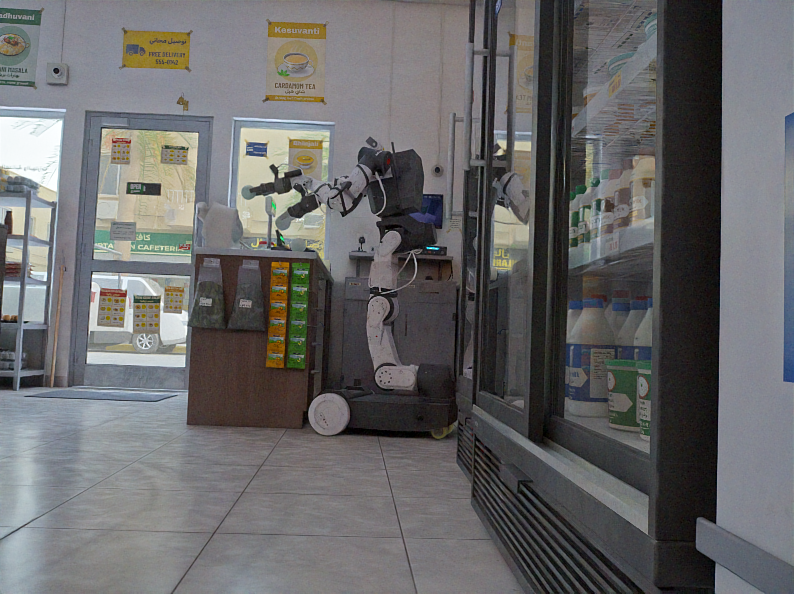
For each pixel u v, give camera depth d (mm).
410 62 5786
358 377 5175
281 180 3907
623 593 1131
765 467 557
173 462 2616
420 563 1558
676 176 708
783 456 534
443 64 5796
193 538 1674
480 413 1777
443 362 5205
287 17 5768
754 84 597
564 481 1006
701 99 714
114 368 5580
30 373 5278
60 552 1526
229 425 3668
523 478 1241
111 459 2621
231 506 1996
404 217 3681
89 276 5615
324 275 4790
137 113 5694
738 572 578
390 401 3535
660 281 703
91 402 4523
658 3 734
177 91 5697
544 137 1320
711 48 717
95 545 1586
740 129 618
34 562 1454
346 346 5184
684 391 696
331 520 1891
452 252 5709
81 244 5616
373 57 5776
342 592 1362
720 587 618
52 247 5553
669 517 688
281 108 5722
